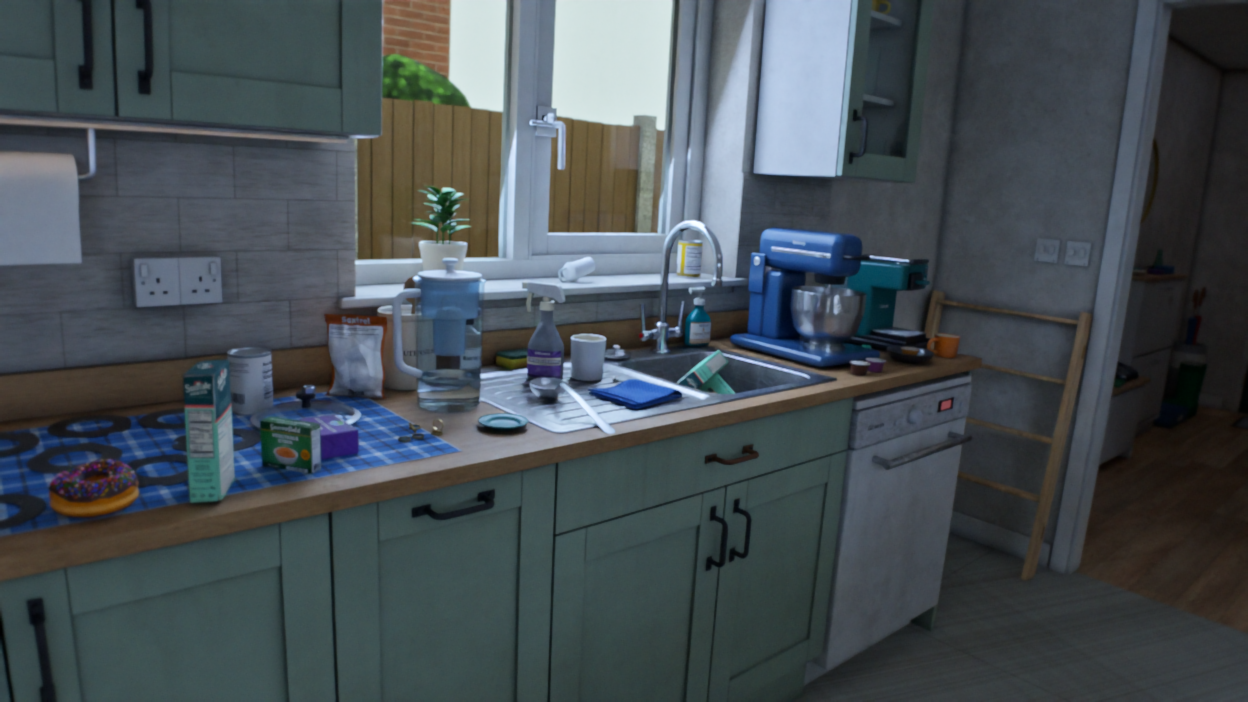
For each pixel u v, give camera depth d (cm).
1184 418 535.0
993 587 286.2
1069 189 286.4
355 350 156.6
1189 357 560.2
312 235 161.8
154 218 142.4
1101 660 240.6
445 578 129.8
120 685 99.7
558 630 147.4
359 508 116.8
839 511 203.6
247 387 142.3
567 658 150.3
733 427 169.4
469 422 147.2
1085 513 296.7
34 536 91.9
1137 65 264.1
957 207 319.5
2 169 107.7
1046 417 300.2
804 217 264.8
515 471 131.7
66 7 103.0
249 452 124.6
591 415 150.5
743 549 181.1
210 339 152.6
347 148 163.1
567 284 209.8
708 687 181.7
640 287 220.1
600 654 157.0
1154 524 351.2
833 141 221.7
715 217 251.6
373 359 157.4
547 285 177.4
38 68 102.3
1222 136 558.8
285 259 159.2
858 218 286.3
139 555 98.1
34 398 133.9
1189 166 537.0
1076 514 294.1
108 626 97.6
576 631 150.5
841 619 212.2
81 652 96.0
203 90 116.0
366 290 180.0
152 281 141.1
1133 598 281.3
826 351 214.8
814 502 196.5
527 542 138.7
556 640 147.5
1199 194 564.8
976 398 320.8
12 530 92.7
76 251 115.0
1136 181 269.3
